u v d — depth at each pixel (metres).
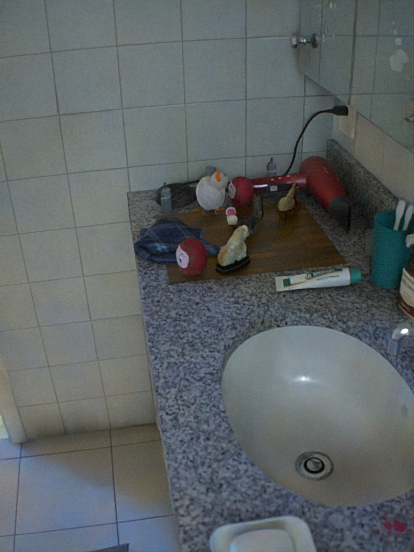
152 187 1.506
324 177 1.345
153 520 1.642
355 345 1.024
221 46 1.340
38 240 1.525
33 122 1.354
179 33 1.306
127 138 1.422
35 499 1.701
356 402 1.045
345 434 1.006
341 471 0.941
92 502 1.695
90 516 1.653
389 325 0.991
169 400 0.853
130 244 1.584
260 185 1.410
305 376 1.092
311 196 1.434
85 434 1.928
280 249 1.214
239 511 0.688
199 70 1.363
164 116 1.410
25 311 1.636
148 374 1.847
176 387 0.876
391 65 0.851
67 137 1.391
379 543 0.641
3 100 1.311
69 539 1.584
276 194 1.447
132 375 1.837
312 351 1.074
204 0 1.274
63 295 1.631
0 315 1.627
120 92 1.359
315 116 1.377
